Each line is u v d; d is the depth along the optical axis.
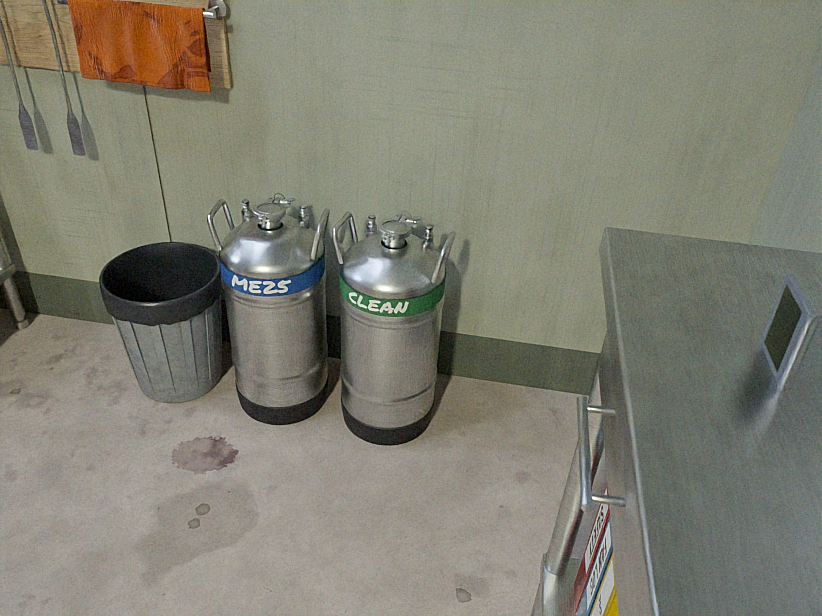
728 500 0.544
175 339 1.752
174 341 1.755
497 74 1.531
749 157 1.542
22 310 2.095
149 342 1.746
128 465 1.711
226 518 1.598
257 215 1.579
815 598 0.478
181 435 1.801
